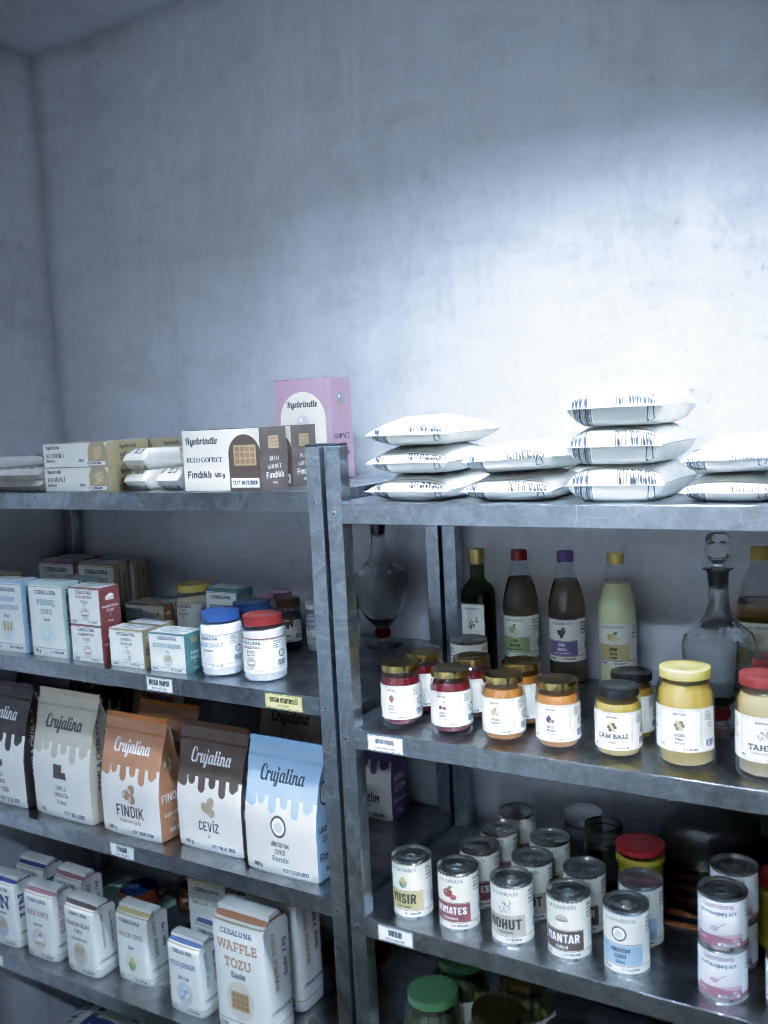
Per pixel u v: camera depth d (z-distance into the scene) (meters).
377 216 2.061
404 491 1.599
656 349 1.784
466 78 1.920
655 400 1.377
